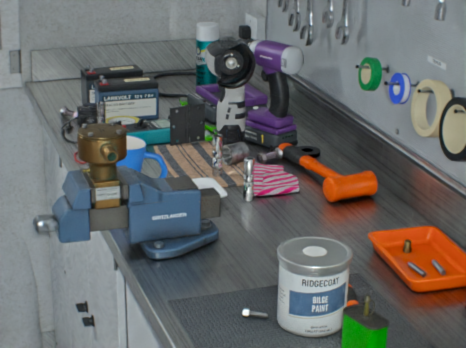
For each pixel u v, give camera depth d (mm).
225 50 2251
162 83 2886
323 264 1517
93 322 2446
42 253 3096
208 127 2491
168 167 2238
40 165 2999
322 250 1563
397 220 1990
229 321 1597
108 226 1825
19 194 3008
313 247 1572
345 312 1365
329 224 1968
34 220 1800
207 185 2123
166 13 2968
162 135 2391
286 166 2267
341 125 2338
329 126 2403
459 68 1819
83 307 2515
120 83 2533
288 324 1561
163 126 2404
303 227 1953
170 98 2748
